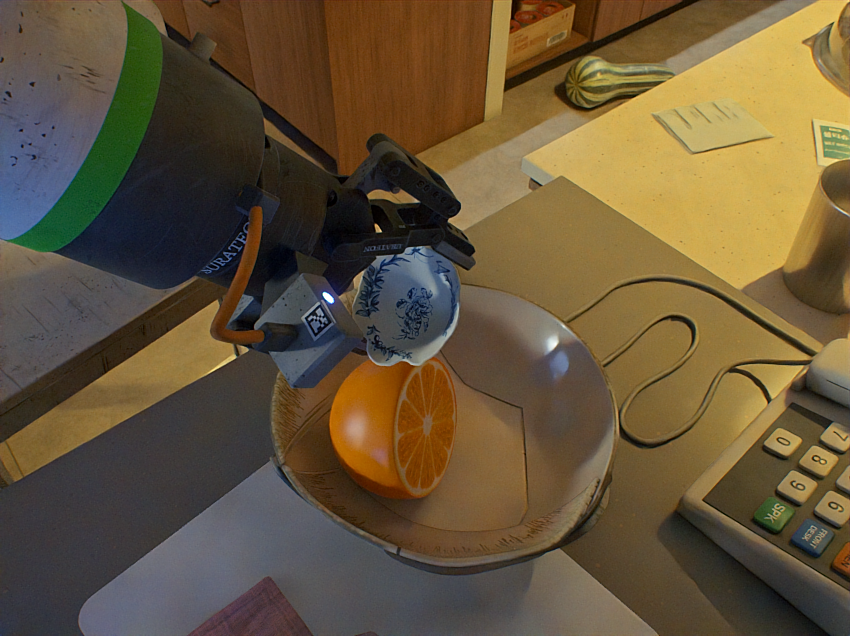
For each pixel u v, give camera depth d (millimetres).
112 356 823
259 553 490
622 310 640
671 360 603
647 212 791
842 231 625
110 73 248
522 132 2420
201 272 329
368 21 1899
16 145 234
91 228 269
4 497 520
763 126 899
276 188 320
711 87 961
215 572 481
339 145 2092
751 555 466
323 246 373
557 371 544
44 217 257
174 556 489
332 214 361
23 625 460
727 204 800
